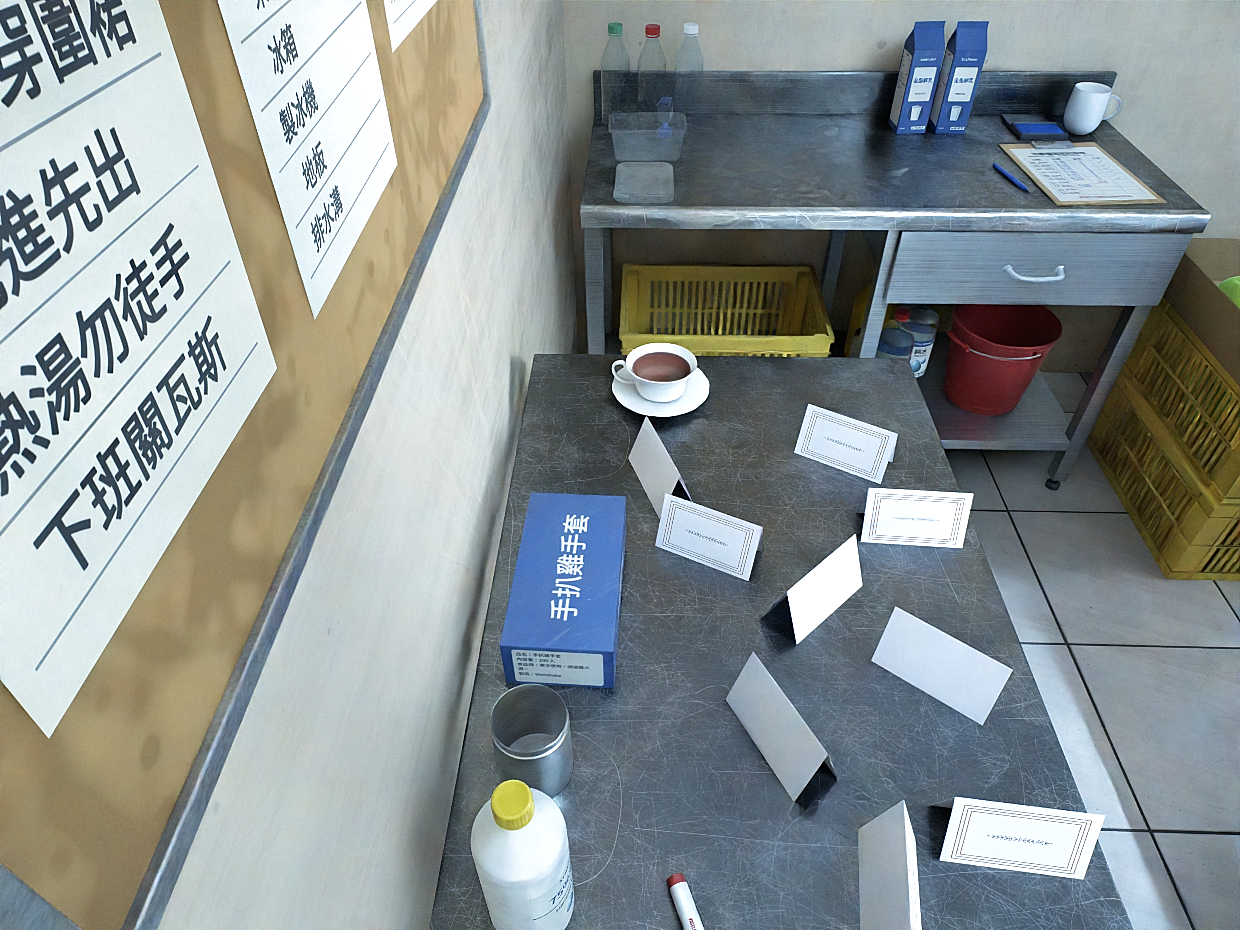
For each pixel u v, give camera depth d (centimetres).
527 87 139.6
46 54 25.7
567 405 127.6
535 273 154.1
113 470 29.3
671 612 98.2
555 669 88.8
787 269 224.8
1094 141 192.7
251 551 40.1
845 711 88.3
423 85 69.8
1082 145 190.2
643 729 87.0
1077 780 161.3
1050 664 180.9
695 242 234.6
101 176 28.4
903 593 100.0
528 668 89.0
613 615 89.3
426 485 77.7
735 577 102.1
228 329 37.3
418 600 75.5
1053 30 194.9
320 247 47.8
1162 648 183.7
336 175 50.1
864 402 127.5
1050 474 219.2
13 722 25.0
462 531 93.9
